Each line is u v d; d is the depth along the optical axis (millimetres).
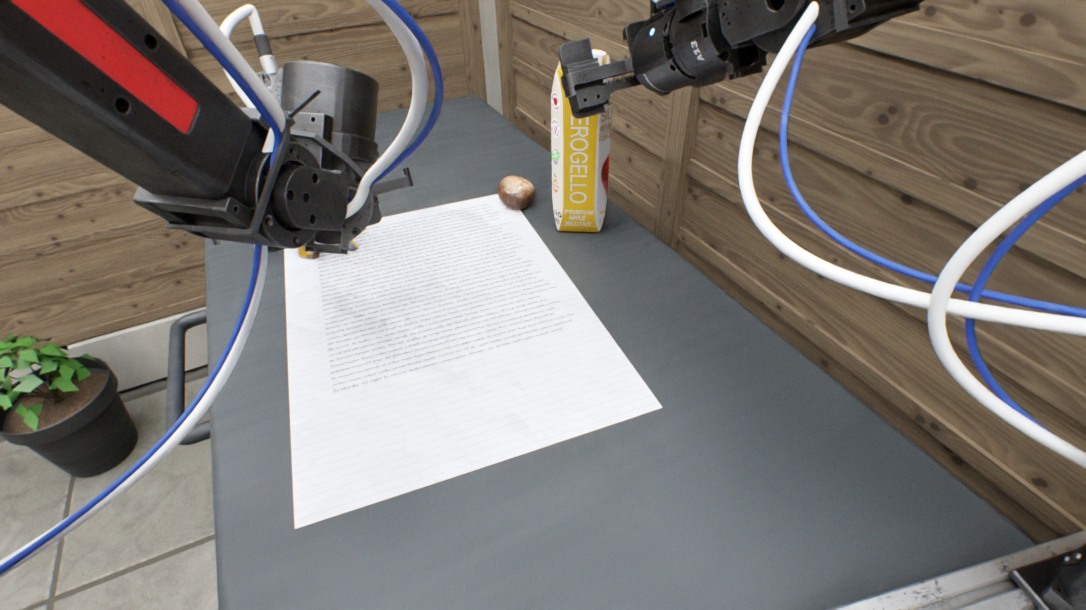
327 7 1020
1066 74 359
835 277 268
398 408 465
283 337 540
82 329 1151
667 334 529
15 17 169
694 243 790
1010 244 222
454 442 436
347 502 397
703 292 578
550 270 614
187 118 238
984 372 260
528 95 1151
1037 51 372
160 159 231
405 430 447
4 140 911
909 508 382
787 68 563
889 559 355
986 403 264
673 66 406
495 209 723
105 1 195
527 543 371
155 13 898
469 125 957
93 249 1073
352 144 355
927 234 486
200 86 241
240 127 267
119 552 954
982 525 370
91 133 216
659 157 810
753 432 437
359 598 345
